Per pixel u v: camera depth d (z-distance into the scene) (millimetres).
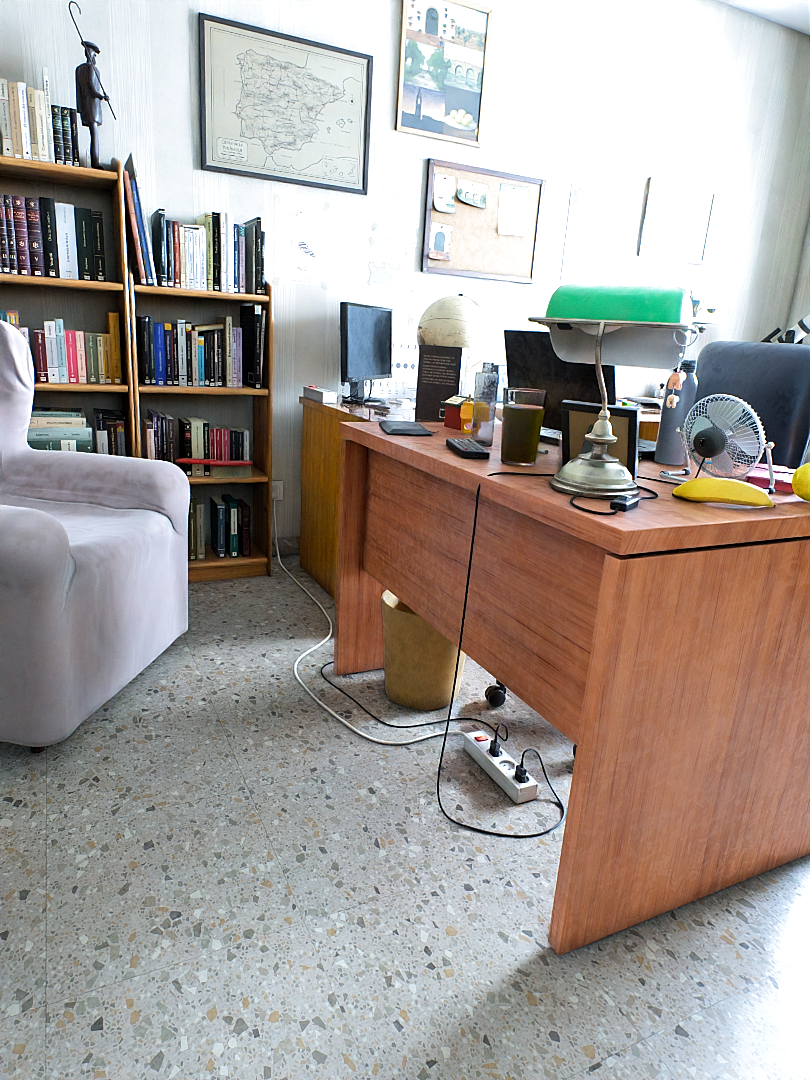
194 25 2459
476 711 1948
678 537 1014
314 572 2870
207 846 1382
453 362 2230
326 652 2244
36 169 2181
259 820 1464
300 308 2893
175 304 2683
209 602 2582
